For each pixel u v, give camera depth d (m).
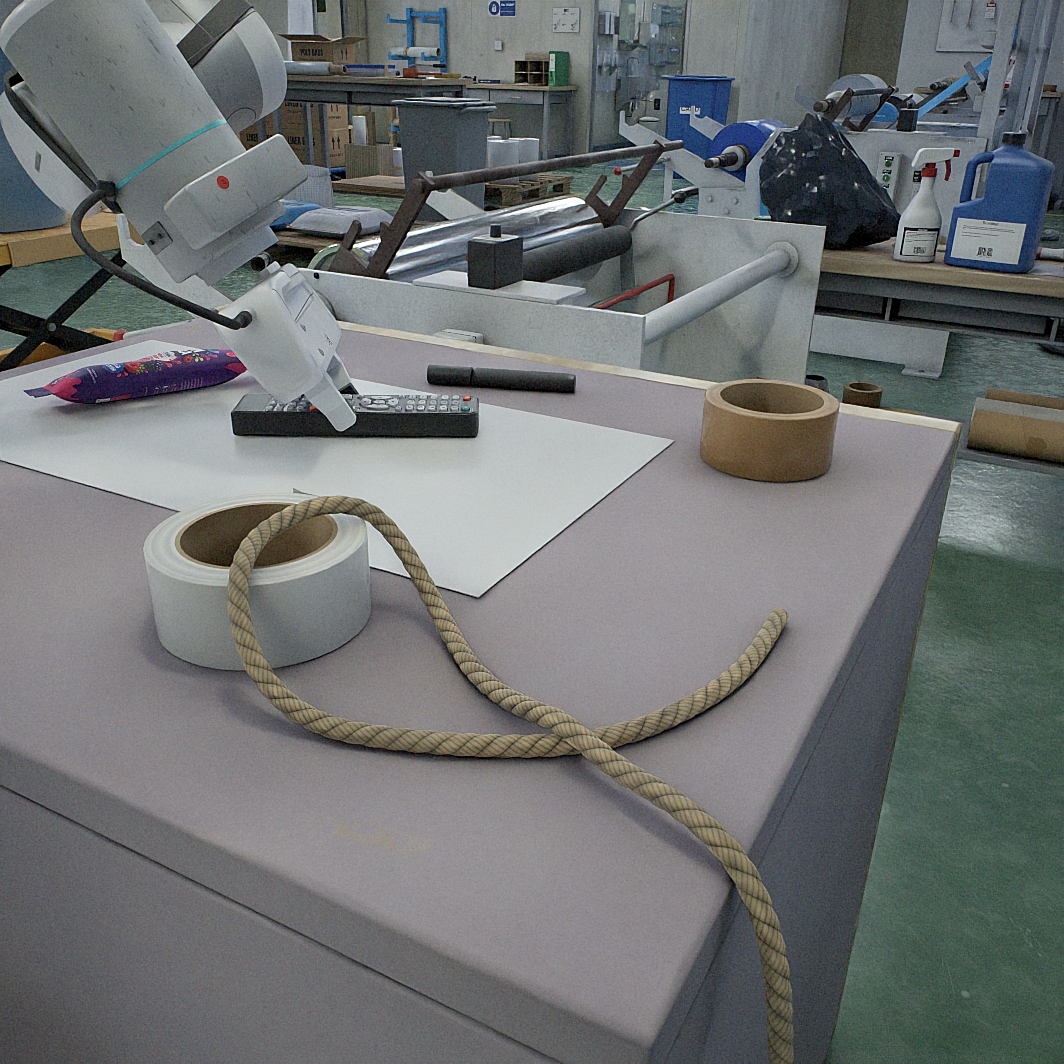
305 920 0.372
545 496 0.686
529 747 0.426
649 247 2.492
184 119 0.678
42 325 2.578
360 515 0.529
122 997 0.471
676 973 0.331
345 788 0.411
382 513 0.533
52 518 0.640
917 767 1.638
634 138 3.962
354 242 1.689
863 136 3.558
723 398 0.767
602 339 1.482
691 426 0.828
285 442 0.771
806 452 0.715
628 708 0.466
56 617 0.529
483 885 0.364
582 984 0.326
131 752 0.429
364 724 0.434
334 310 1.701
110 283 4.882
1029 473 2.842
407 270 1.790
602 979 0.328
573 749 0.429
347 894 0.359
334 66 6.495
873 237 2.474
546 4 10.314
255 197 0.690
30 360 3.011
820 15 11.541
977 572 2.277
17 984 0.525
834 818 0.641
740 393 0.779
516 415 0.840
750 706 0.469
